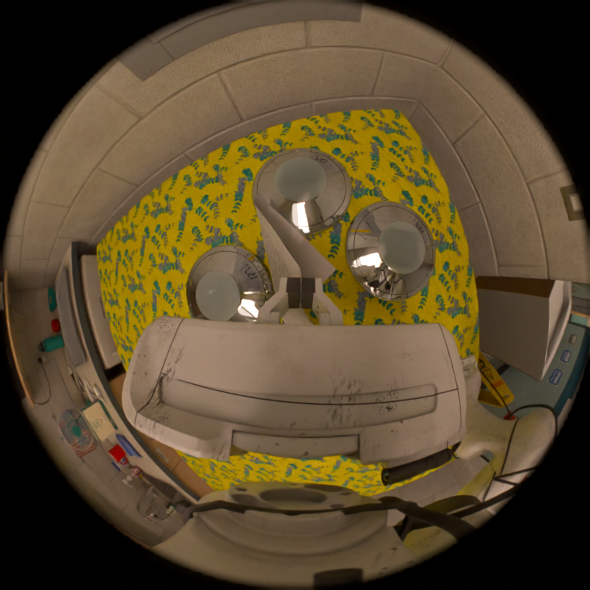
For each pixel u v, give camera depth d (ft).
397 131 1.051
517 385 2.311
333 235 1.190
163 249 1.302
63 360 1.281
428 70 0.480
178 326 0.316
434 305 1.167
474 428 0.567
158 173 1.346
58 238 0.865
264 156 1.172
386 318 1.208
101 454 1.088
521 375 2.429
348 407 0.236
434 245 1.073
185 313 1.329
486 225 1.117
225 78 0.640
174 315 1.342
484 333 2.948
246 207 1.219
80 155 0.422
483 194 0.990
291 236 1.161
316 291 0.418
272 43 0.399
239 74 0.643
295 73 0.749
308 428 0.218
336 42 0.407
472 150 0.829
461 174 1.150
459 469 1.485
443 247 1.122
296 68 0.694
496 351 2.556
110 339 1.602
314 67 0.696
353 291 1.211
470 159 0.921
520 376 2.441
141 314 1.382
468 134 0.747
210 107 0.883
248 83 0.763
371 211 1.088
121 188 1.174
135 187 1.312
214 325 0.323
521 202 0.569
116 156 0.774
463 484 1.114
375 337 0.304
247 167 1.190
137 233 1.318
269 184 1.102
